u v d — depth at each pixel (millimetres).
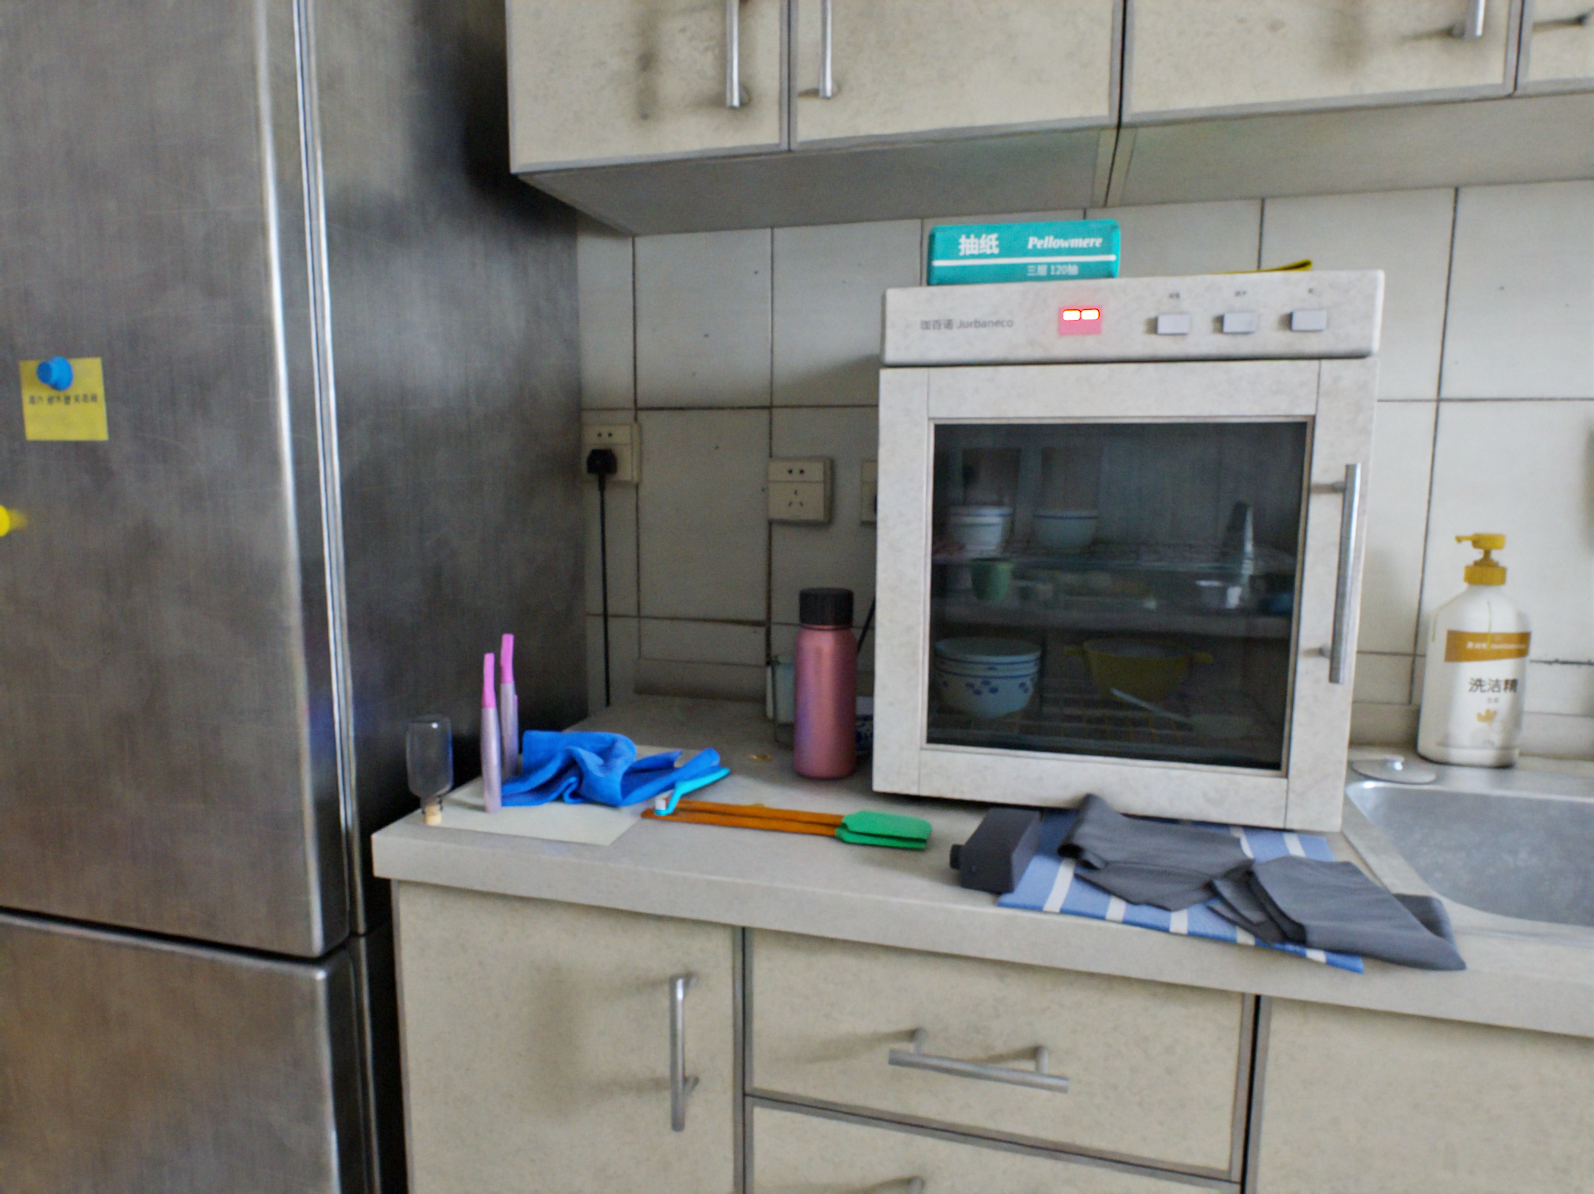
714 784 1051
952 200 1187
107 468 932
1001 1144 801
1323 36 861
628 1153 900
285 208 866
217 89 846
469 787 1036
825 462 1328
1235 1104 747
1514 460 1139
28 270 927
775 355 1355
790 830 915
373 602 1000
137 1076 1029
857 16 963
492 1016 921
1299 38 866
